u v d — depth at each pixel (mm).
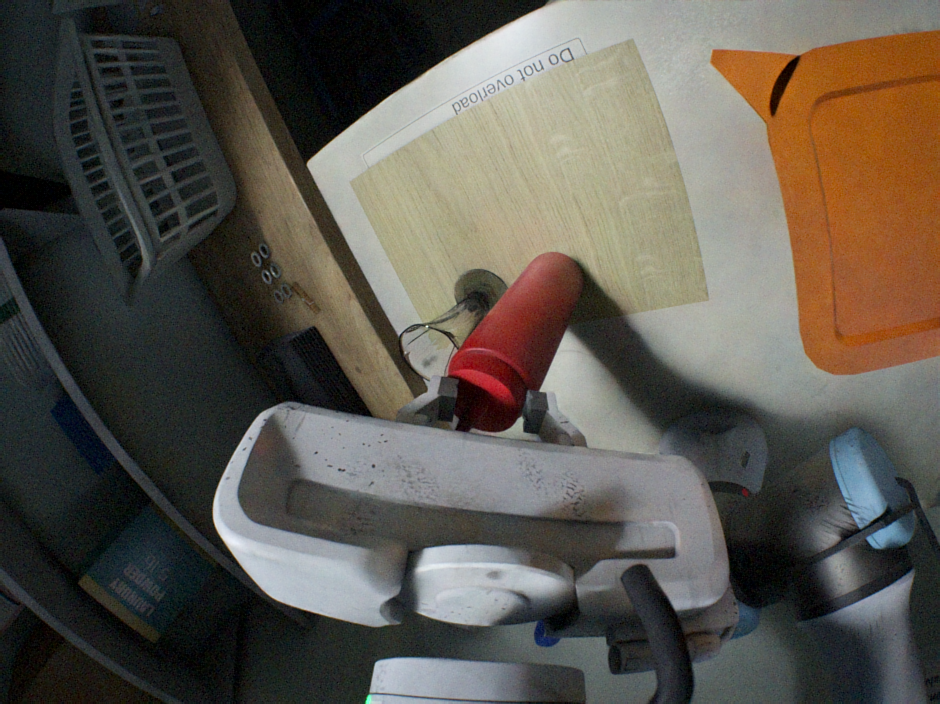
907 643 80
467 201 324
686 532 120
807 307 163
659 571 106
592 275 317
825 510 151
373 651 546
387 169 335
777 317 261
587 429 428
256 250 620
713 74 186
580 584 101
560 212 296
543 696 64
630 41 194
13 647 222
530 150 275
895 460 255
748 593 190
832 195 130
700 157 225
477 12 909
